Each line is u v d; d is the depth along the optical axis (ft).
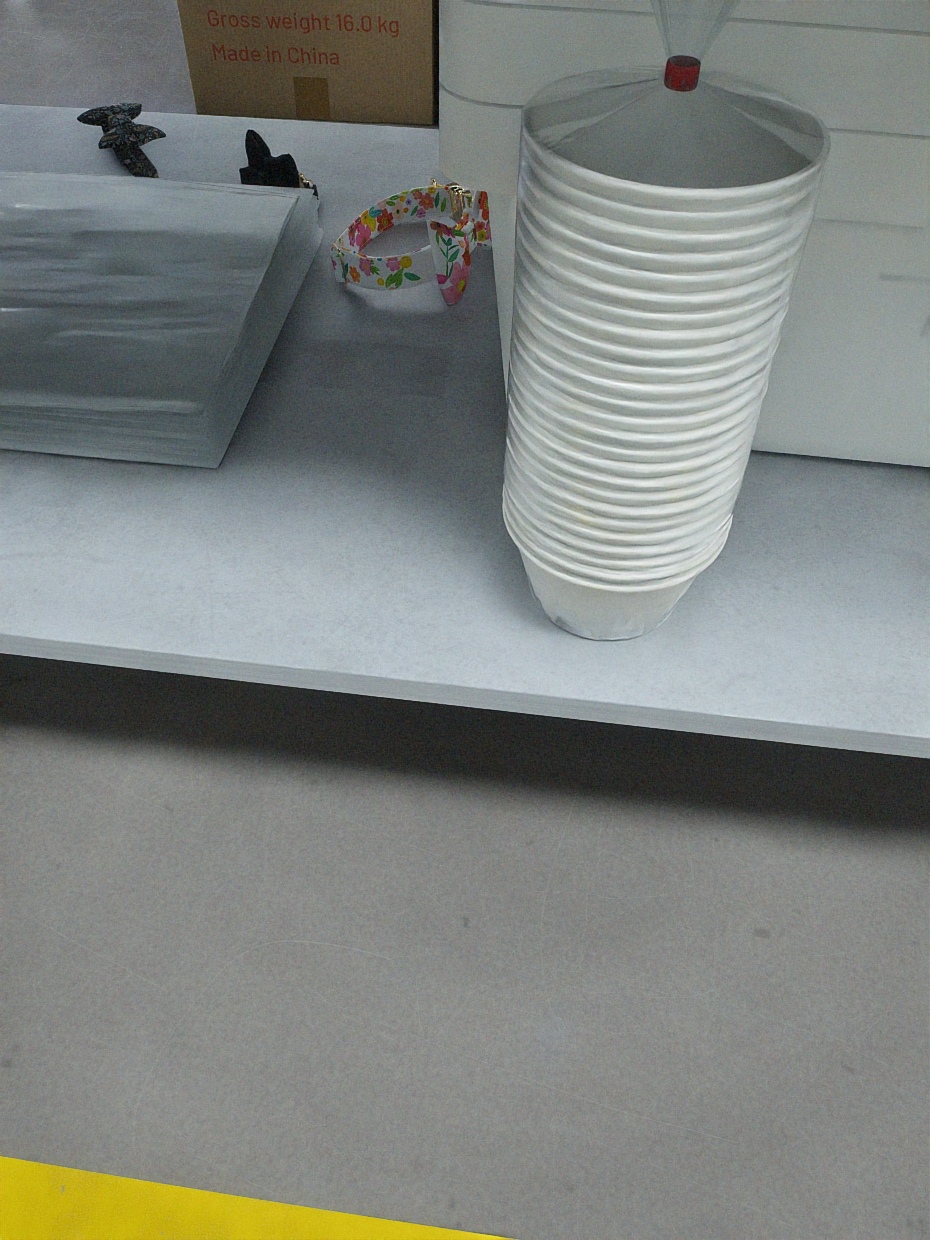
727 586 1.990
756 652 1.879
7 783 2.400
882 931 2.178
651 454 1.496
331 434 2.289
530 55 1.590
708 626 1.921
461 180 1.771
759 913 2.204
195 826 2.331
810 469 2.228
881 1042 2.021
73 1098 1.934
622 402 1.438
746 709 1.792
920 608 1.957
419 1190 1.837
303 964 2.118
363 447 2.260
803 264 1.871
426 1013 2.053
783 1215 1.814
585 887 2.242
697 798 2.396
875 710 1.794
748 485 2.190
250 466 2.213
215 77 4.778
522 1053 2.003
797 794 2.405
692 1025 2.042
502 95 1.640
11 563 2.010
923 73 1.533
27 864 2.261
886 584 1.999
